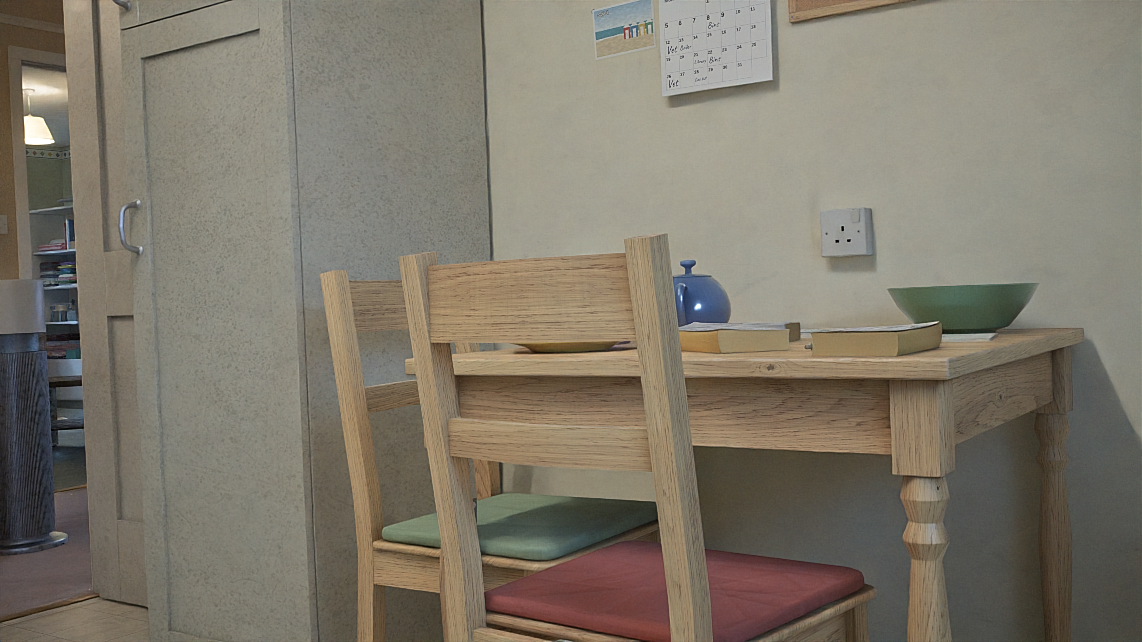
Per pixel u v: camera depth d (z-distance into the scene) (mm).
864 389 1314
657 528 1919
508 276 1226
